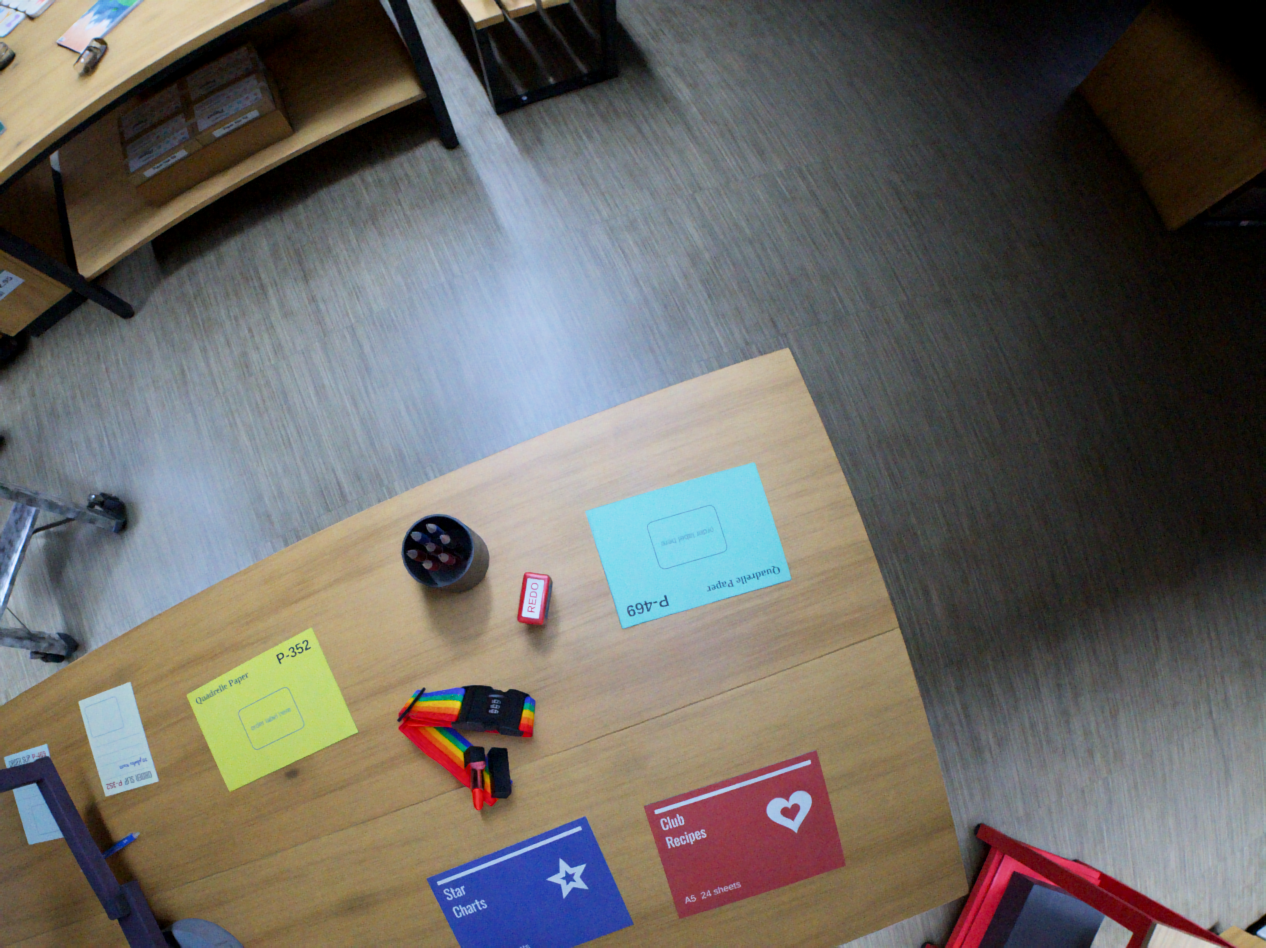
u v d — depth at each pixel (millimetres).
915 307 1448
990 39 1230
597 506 766
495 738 817
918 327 1456
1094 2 1076
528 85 1472
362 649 822
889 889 783
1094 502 1451
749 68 1385
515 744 815
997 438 1470
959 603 1545
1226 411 1327
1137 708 1505
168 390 1718
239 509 1739
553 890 832
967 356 1448
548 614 790
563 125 1484
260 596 830
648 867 816
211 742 862
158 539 1780
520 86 1475
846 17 1301
